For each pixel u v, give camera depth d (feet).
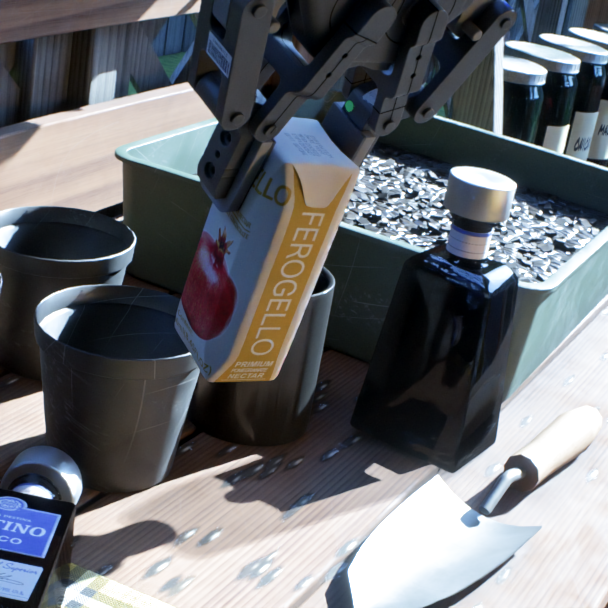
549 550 2.351
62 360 2.147
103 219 2.711
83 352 2.114
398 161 3.798
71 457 2.272
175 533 2.220
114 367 2.119
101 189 3.370
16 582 1.705
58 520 1.903
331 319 2.929
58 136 3.106
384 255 2.775
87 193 3.319
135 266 3.155
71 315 2.352
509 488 2.534
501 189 2.305
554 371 3.082
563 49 5.000
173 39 18.728
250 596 2.091
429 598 2.116
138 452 2.254
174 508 2.289
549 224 3.478
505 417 2.814
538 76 4.320
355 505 2.390
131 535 2.194
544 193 3.727
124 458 2.253
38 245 2.736
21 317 2.548
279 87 1.396
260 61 1.322
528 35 6.677
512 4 6.348
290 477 2.444
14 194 3.046
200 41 1.344
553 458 2.522
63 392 2.198
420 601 2.109
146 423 2.218
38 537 1.840
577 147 5.208
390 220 3.291
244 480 2.410
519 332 2.716
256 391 2.460
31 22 2.829
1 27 2.745
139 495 2.310
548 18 6.213
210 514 2.289
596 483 2.609
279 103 1.401
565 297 2.953
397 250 2.752
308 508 2.356
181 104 3.548
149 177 3.002
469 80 4.180
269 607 2.072
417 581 2.179
